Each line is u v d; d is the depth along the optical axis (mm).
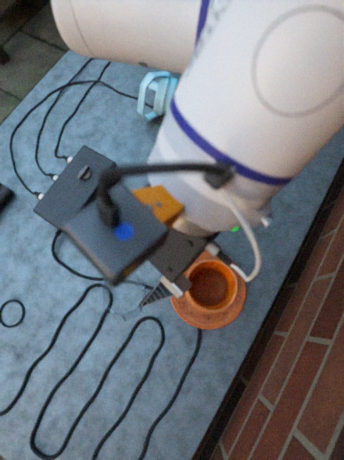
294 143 146
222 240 565
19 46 1817
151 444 468
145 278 549
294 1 108
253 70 127
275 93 129
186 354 507
